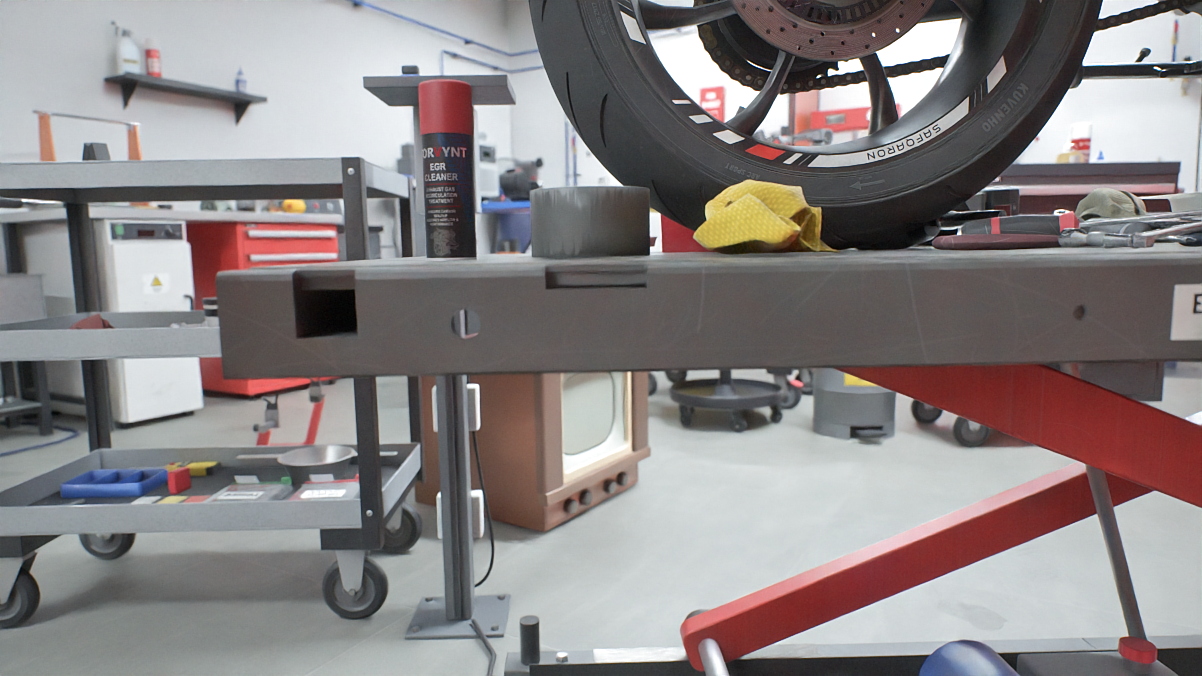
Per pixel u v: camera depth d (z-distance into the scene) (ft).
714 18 2.806
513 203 10.023
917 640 4.461
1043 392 2.124
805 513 6.586
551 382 6.024
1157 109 14.003
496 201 10.367
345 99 15.900
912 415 9.696
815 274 1.546
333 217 12.932
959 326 1.565
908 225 2.742
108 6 11.794
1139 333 1.573
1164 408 10.374
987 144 2.597
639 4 2.773
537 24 2.696
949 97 2.691
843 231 2.691
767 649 4.058
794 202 1.904
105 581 5.456
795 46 2.551
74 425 10.473
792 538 6.034
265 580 5.428
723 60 3.133
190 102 13.002
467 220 2.124
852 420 8.948
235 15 13.652
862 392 8.871
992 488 7.163
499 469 6.379
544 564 5.620
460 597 4.695
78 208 5.686
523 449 6.214
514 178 19.138
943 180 2.603
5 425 10.546
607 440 7.057
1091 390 2.125
